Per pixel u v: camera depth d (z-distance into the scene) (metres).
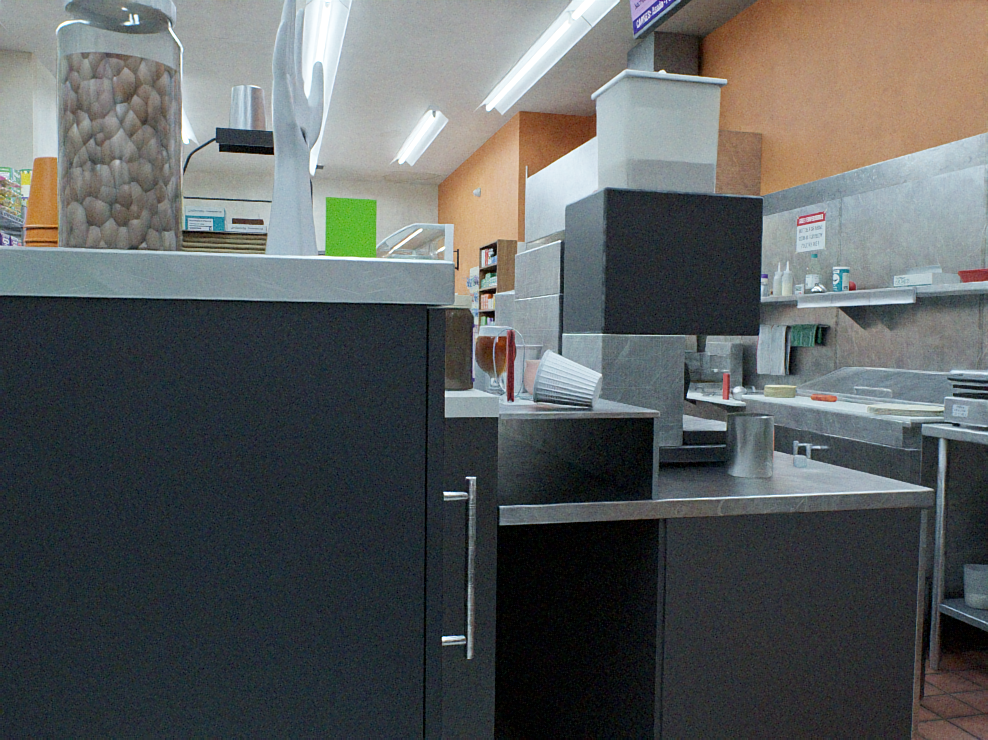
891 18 4.393
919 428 3.184
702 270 1.911
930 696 2.879
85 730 0.803
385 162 11.173
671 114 6.280
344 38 6.470
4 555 0.778
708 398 4.668
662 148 5.420
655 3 3.280
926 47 4.154
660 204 1.878
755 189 5.595
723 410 4.827
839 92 4.808
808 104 5.092
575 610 2.004
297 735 0.852
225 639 0.830
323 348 0.838
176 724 0.823
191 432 0.812
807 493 1.631
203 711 0.828
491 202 9.624
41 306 0.775
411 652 0.876
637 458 1.608
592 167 5.811
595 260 1.898
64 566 0.791
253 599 0.835
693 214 1.899
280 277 0.819
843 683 1.667
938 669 3.110
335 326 0.840
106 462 0.795
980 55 3.831
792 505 1.617
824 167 4.943
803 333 5.028
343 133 9.570
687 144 5.461
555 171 6.592
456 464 1.453
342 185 12.515
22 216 4.653
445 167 11.459
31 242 1.086
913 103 4.242
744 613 1.605
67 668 0.796
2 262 0.759
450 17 6.012
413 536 0.870
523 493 1.595
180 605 0.818
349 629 0.859
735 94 5.911
